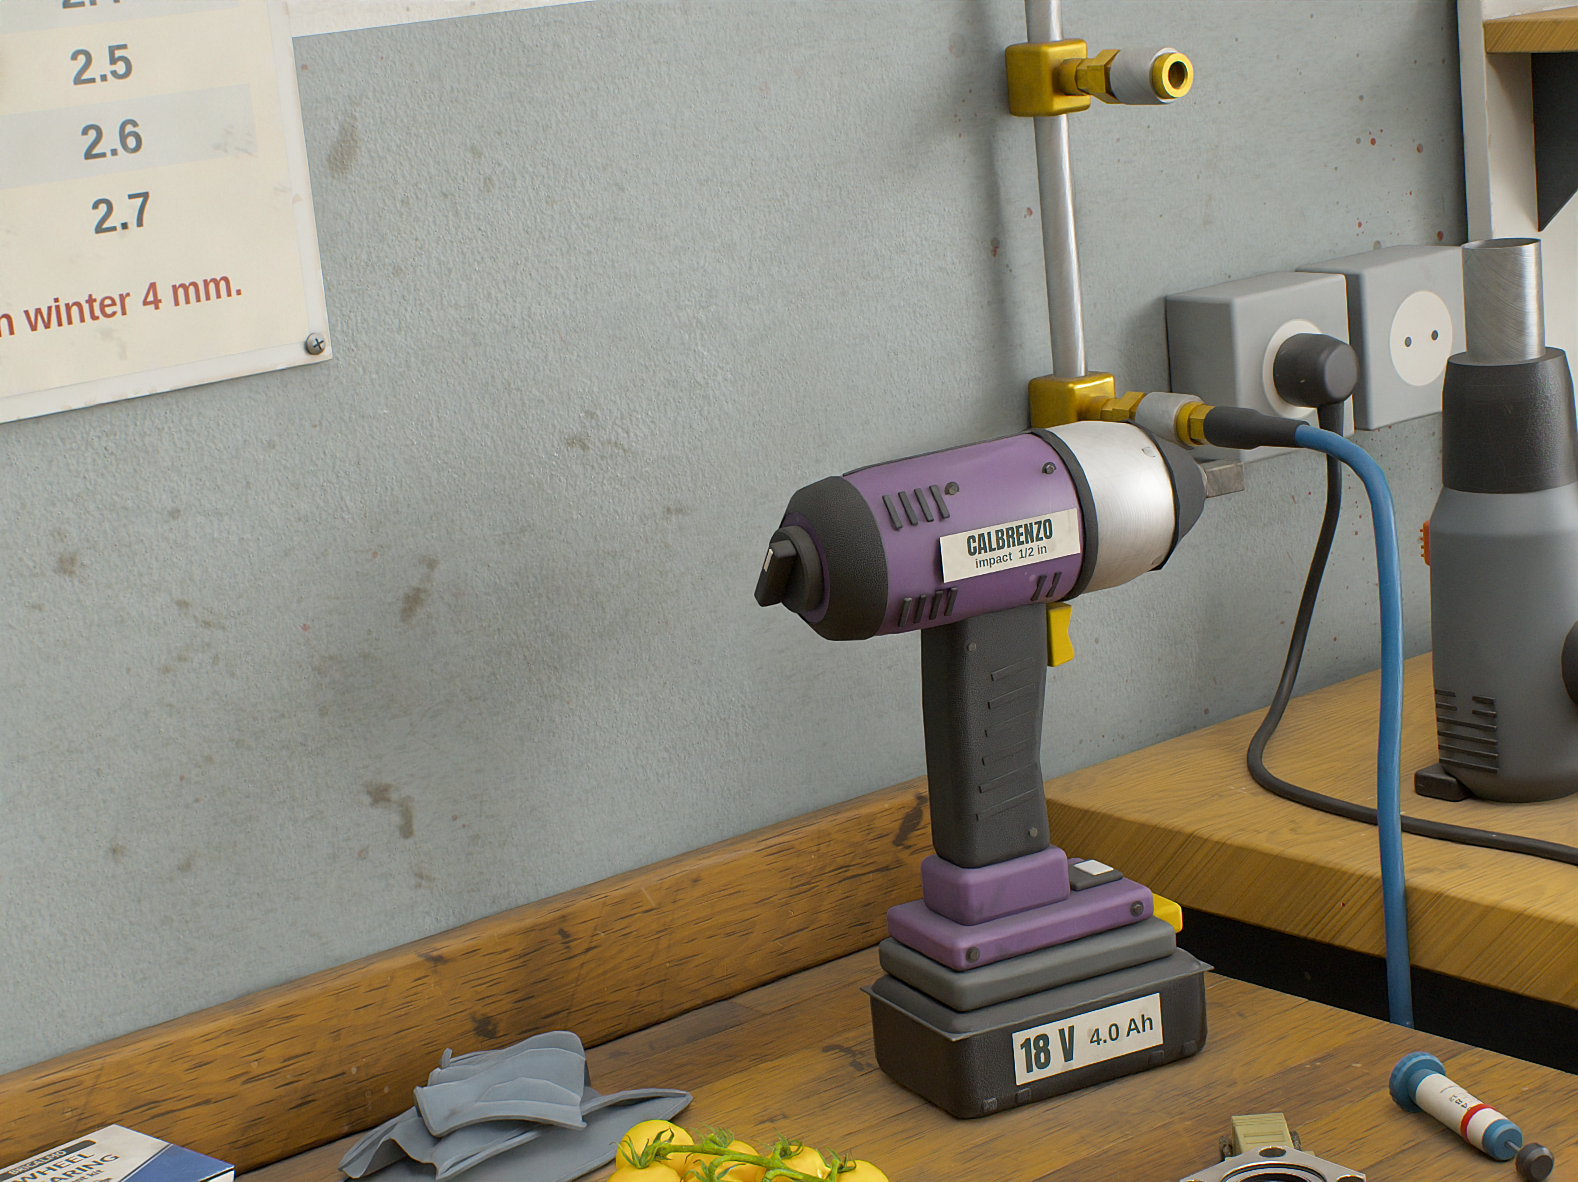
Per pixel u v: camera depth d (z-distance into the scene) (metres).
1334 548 1.707
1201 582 1.646
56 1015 1.265
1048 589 1.272
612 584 1.411
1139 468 1.279
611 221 1.389
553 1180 1.258
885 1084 1.335
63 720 1.253
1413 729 1.597
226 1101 1.293
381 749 1.346
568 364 1.383
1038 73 1.488
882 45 1.472
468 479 1.358
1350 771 1.537
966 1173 1.237
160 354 1.254
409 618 1.347
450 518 1.354
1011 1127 1.277
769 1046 1.391
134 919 1.282
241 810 1.307
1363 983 1.444
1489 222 1.712
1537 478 1.424
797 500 1.250
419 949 1.347
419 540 1.346
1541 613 1.429
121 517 1.258
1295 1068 1.309
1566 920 1.308
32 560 1.237
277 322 1.284
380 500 1.332
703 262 1.422
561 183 1.370
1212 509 1.645
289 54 1.274
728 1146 1.221
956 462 1.260
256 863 1.314
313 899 1.334
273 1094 1.307
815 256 1.462
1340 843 1.430
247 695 1.303
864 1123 1.296
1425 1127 1.238
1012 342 1.544
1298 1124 1.252
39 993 1.260
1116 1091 1.303
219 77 1.256
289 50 1.274
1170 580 1.631
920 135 1.493
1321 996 1.467
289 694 1.315
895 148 1.484
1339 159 1.674
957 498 1.244
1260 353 1.581
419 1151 1.265
